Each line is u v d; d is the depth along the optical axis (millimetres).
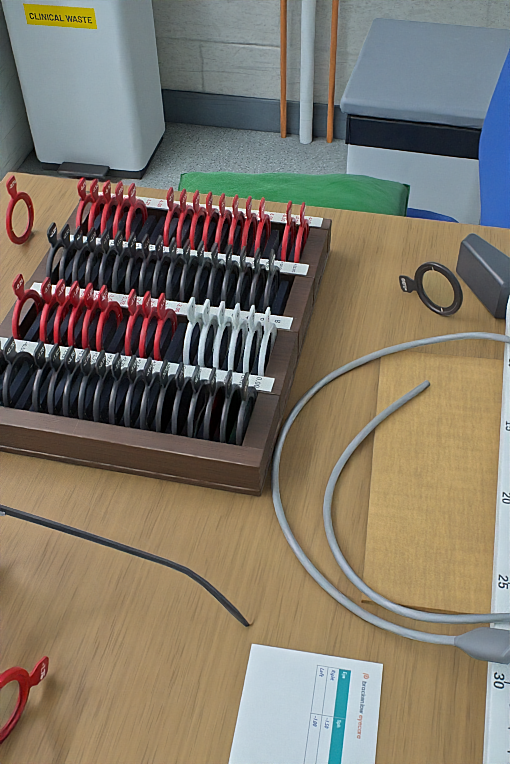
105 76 1945
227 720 392
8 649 418
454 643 390
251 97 2225
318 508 471
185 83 2245
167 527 465
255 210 616
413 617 407
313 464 492
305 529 462
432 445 495
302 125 2199
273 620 425
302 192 1128
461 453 490
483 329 565
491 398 519
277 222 607
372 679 403
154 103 2122
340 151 2205
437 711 392
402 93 1272
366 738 384
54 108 2033
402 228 643
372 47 1376
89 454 485
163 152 2223
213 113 2277
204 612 429
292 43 2104
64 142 2094
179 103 2279
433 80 1297
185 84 2247
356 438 497
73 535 422
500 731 361
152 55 2059
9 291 604
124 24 1863
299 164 2168
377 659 410
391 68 1326
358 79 1305
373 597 423
